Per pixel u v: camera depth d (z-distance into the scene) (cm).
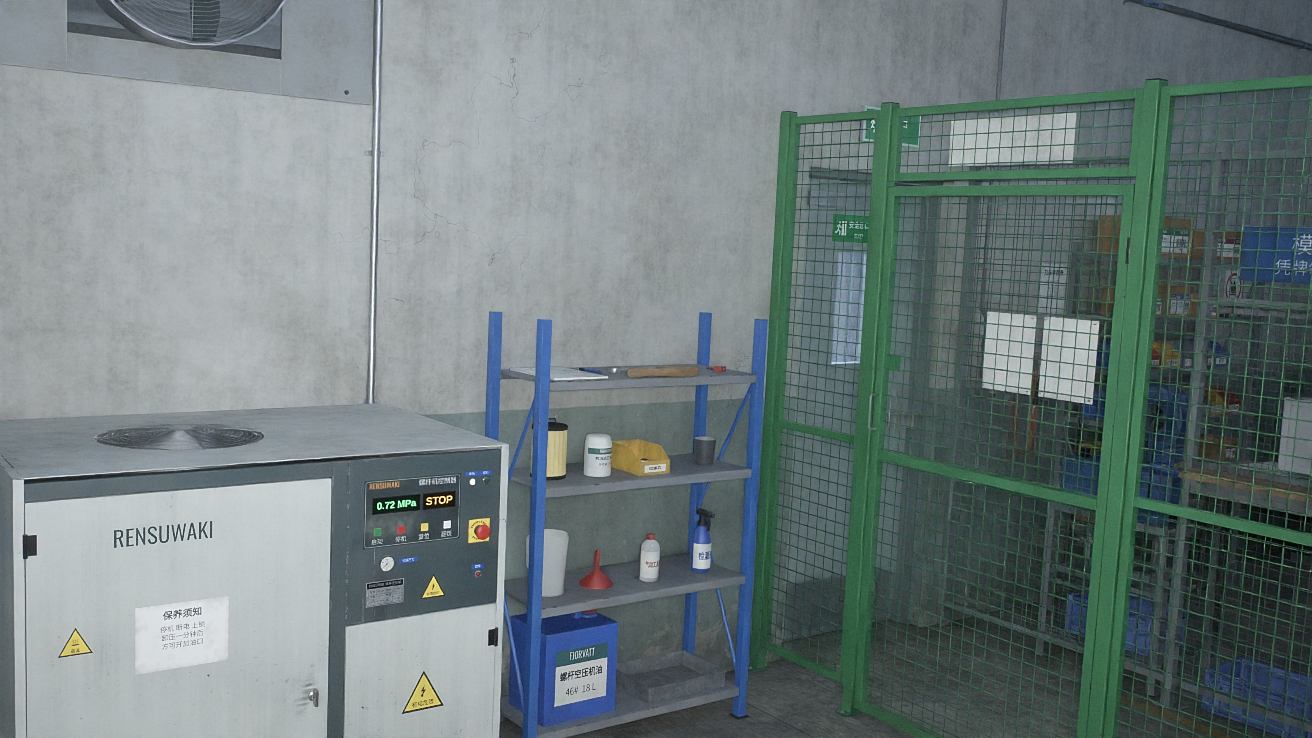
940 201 553.3
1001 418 588.2
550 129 421.2
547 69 417.7
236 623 275.3
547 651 401.9
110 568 257.8
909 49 521.6
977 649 542.4
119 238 342.4
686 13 449.8
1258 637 579.5
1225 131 677.7
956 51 539.4
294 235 372.0
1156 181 352.7
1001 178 397.2
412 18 386.6
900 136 434.4
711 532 486.1
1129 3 611.2
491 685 317.6
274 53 374.2
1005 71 560.6
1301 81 318.7
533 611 390.9
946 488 568.9
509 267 417.8
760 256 484.9
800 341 523.8
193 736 272.5
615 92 435.3
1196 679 516.3
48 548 250.0
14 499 245.2
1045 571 534.3
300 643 284.9
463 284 408.1
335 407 362.4
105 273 341.3
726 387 482.1
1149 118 352.9
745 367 486.9
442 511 303.1
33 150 327.1
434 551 303.2
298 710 286.6
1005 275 577.5
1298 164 730.0
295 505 280.4
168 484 262.9
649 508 466.1
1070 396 379.8
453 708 311.6
